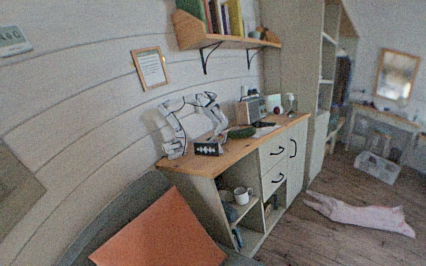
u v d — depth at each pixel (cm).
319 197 139.5
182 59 41.2
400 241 131.4
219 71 60.3
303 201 156.3
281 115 92.5
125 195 44.4
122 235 41.5
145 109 44.6
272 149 81.1
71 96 19.0
